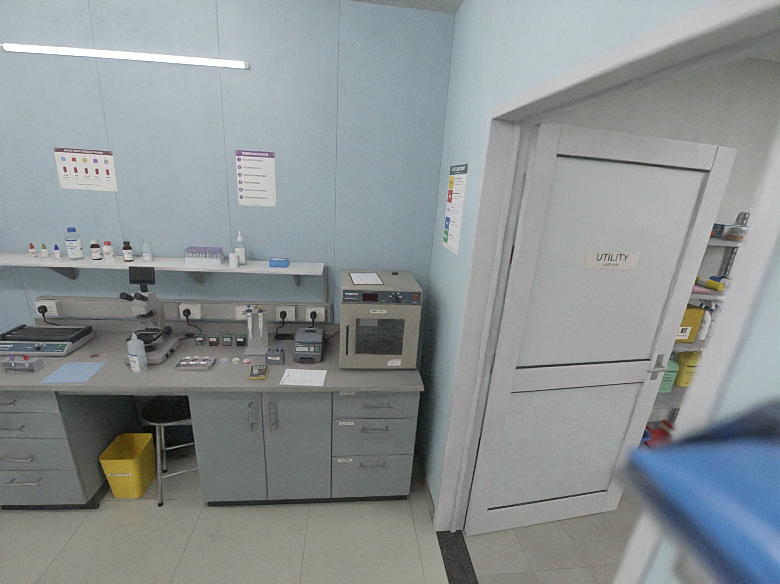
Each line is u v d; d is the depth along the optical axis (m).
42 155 1.839
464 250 1.609
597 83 0.807
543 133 1.311
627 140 1.391
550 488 1.967
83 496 1.832
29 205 1.906
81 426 1.809
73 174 1.882
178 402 2.007
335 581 1.672
